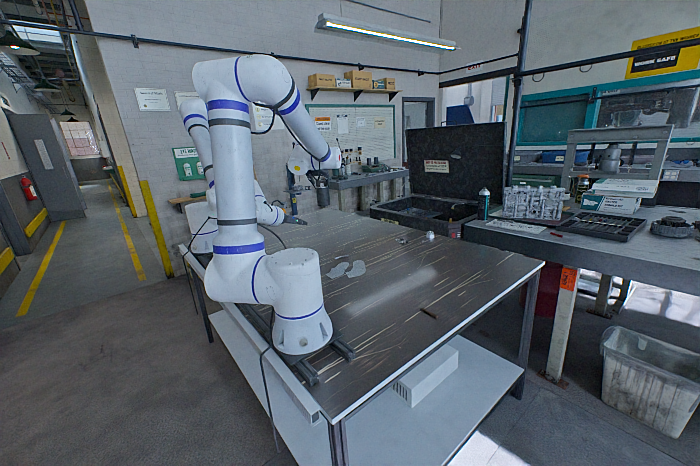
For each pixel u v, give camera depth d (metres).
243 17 3.597
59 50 10.232
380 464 1.237
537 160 4.782
